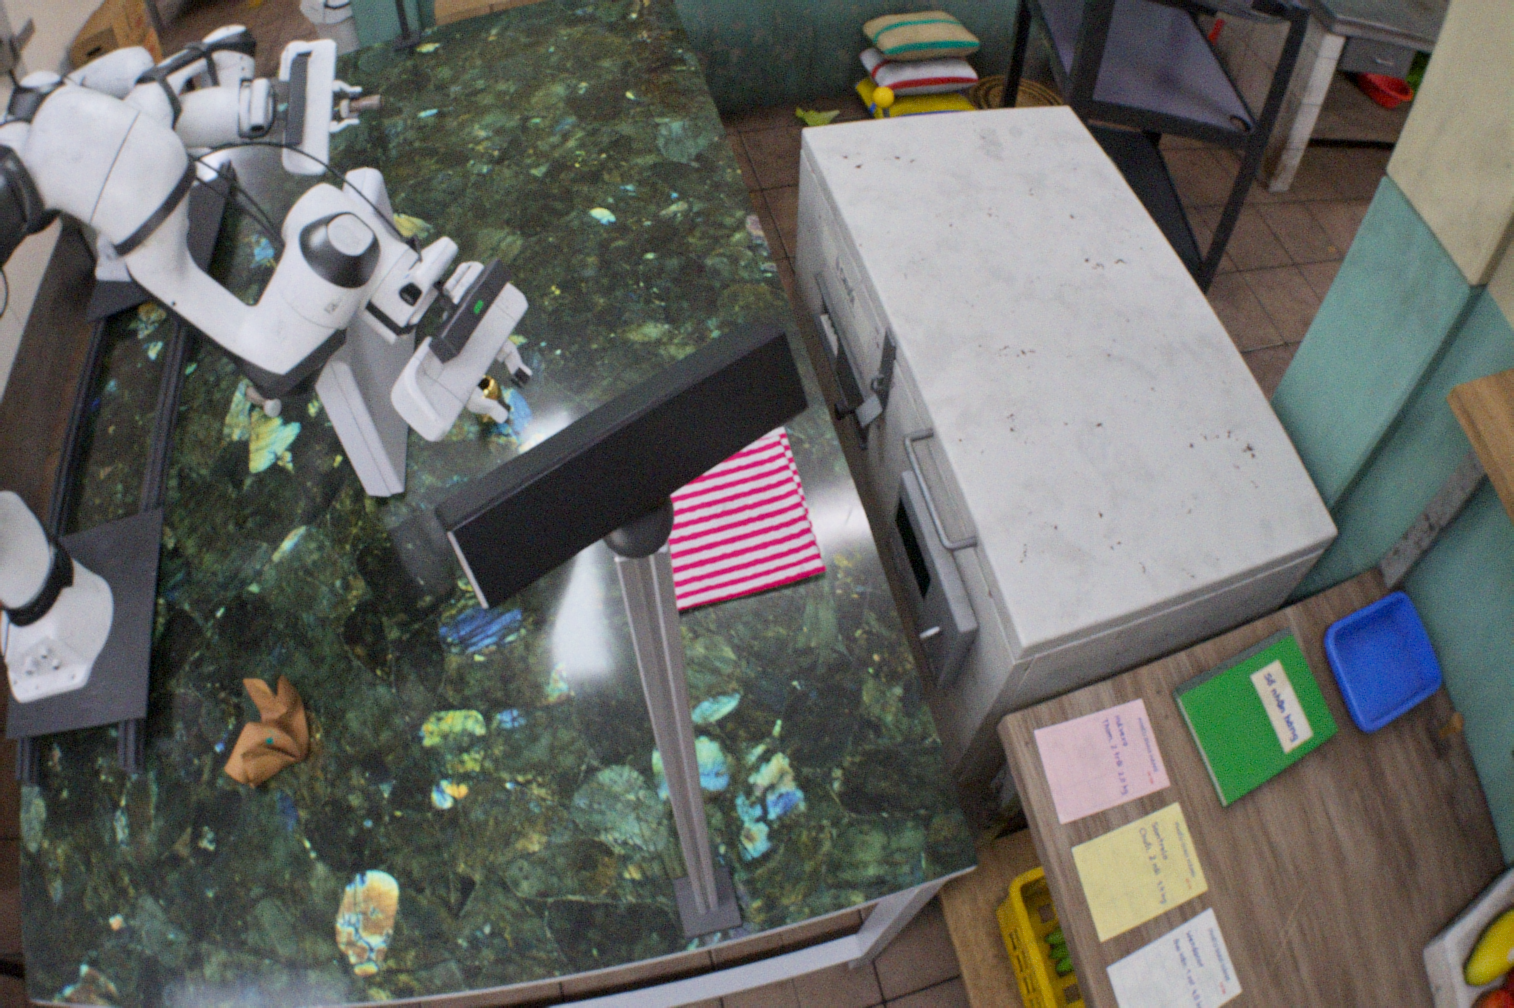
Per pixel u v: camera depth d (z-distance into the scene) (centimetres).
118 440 117.1
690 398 28.3
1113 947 83.4
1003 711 119.5
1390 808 88.5
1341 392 109.1
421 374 89.5
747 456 114.6
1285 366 240.2
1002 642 108.3
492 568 26.3
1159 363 125.2
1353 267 101.0
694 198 141.5
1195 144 299.1
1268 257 266.6
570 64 164.6
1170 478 114.4
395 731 95.3
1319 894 83.9
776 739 95.9
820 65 290.1
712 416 28.8
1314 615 103.5
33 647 86.1
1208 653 101.2
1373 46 231.7
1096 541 109.3
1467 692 92.3
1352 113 283.6
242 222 143.1
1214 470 115.2
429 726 95.8
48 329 227.1
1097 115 193.8
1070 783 93.4
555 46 168.8
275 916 82.9
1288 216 280.1
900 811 91.6
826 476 113.6
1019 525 110.5
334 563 106.5
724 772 94.0
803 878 88.0
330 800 90.6
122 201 62.6
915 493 125.5
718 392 28.7
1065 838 90.2
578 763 94.2
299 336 80.2
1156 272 135.7
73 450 113.4
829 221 148.5
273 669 98.6
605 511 27.7
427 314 128.6
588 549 108.0
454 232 138.3
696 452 28.8
